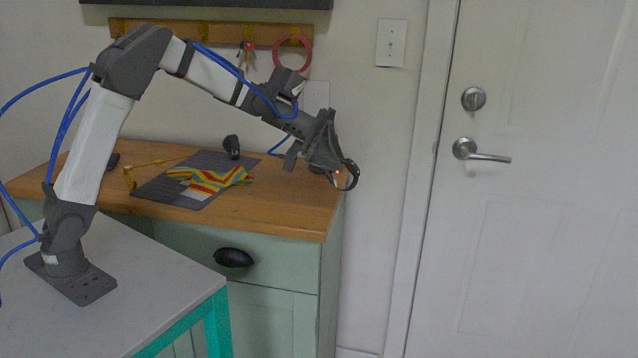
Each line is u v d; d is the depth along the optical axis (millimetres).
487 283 1328
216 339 776
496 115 1110
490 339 1419
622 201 1128
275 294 1026
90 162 676
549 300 1308
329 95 1189
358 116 1195
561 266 1250
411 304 1432
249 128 1289
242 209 986
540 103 1068
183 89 1284
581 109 1052
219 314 757
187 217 971
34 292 698
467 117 1129
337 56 1138
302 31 1115
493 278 1315
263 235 957
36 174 1136
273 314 1067
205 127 1323
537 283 1291
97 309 667
